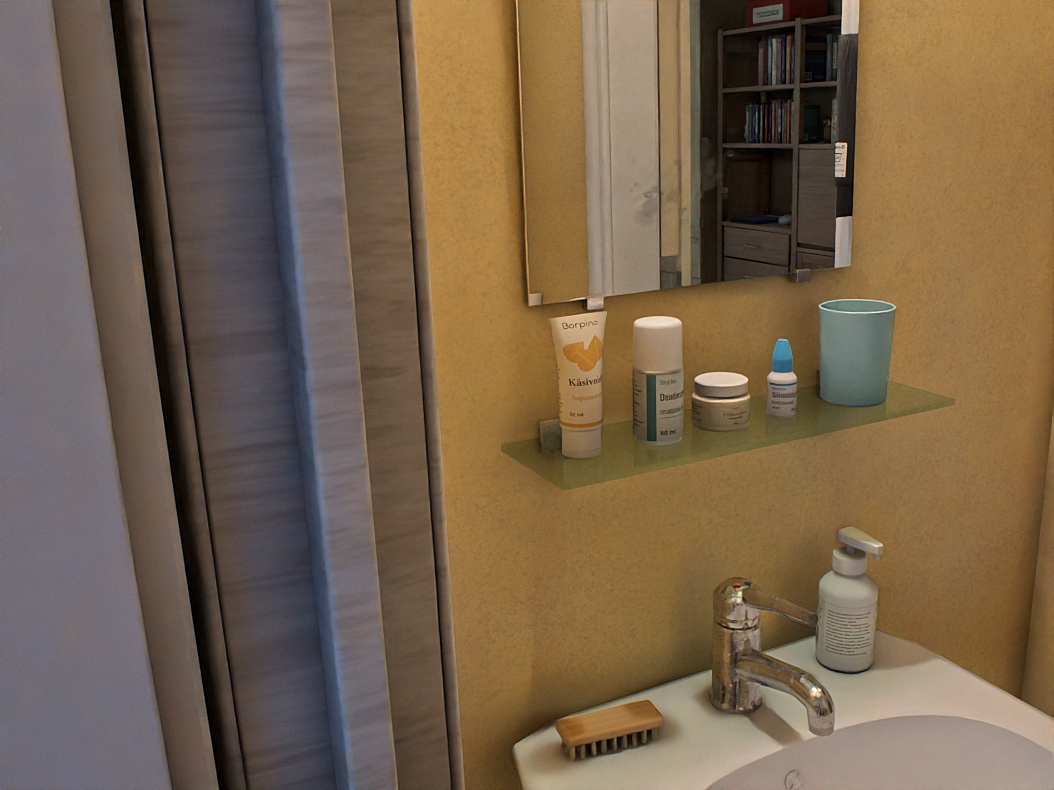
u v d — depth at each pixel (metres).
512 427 0.831
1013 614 1.195
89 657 0.331
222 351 0.360
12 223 0.293
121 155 0.314
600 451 0.785
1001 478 1.127
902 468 1.050
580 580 0.896
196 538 0.373
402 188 0.386
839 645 0.954
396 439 0.407
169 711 0.360
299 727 0.406
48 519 0.316
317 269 0.341
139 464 0.337
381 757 0.395
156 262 0.346
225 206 0.349
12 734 0.325
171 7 0.328
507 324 0.808
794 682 0.827
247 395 0.367
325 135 0.332
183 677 0.360
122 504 0.326
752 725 0.887
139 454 0.336
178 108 0.336
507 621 0.871
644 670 0.952
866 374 0.870
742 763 0.839
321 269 0.342
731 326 0.908
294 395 0.371
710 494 0.940
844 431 1.000
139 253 0.325
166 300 0.349
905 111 0.945
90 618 0.328
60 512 0.317
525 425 0.836
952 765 0.890
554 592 0.886
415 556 0.423
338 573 0.369
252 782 0.404
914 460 1.055
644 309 0.863
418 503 0.418
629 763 0.842
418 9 0.721
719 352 0.909
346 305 0.348
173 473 0.413
